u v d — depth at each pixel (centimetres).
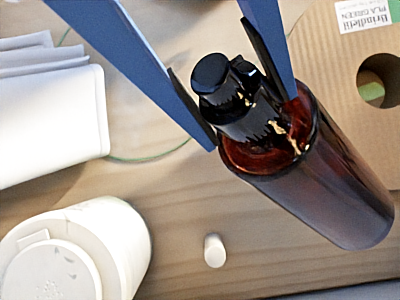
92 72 47.8
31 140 43.6
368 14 44.0
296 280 48.8
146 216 51.0
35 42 46.5
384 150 42.8
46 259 31.8
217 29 52.1
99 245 32.4
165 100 13.7
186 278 50.0
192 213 50.5
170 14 52.8
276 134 15.2
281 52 13.9
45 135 44.6
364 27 44.0
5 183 41.7
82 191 52.0
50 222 32.9
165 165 51.3
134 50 12.1
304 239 49.1
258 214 49.8
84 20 11.0
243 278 49.4
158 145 51.6
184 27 52.5
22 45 45.4
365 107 43.3
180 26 52.6
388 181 42.5
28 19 54.6
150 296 50.2
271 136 15.1
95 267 32.2
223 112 14.4
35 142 43.8
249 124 14.2
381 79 49.7
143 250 43.2
